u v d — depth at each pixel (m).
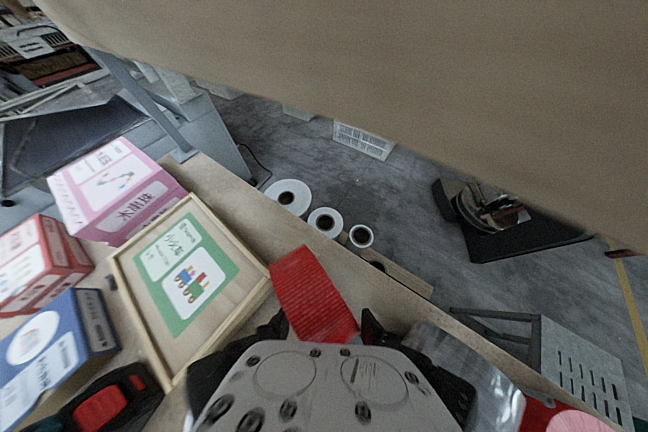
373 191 1.272
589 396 0.351
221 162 0.939
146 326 0.175
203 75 0.073
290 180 0.856
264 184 1.335
